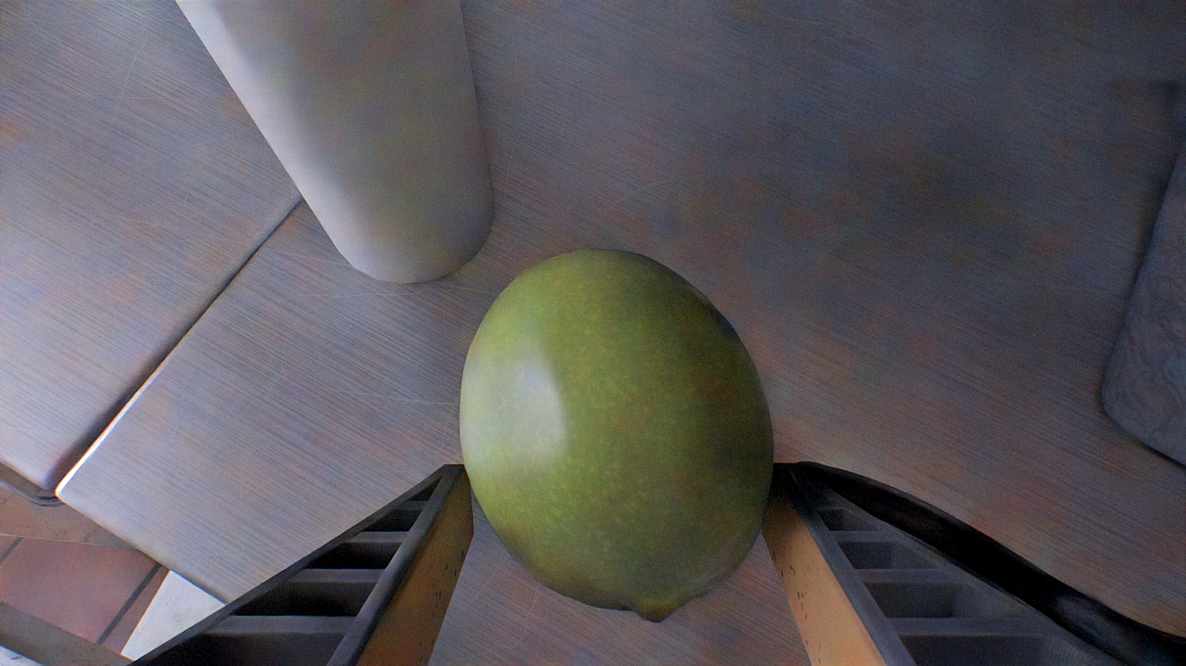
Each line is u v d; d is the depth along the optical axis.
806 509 0.107
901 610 0.088
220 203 0.176
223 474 0.151
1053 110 0.202
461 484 0.121
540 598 0.144
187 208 0.175
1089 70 0.208
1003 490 0.158
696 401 0.098
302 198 0.179
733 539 0.102
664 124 0.193
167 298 0.166
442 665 0.139
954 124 0.198
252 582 0.143
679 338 0.102
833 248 0.180
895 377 0.167
